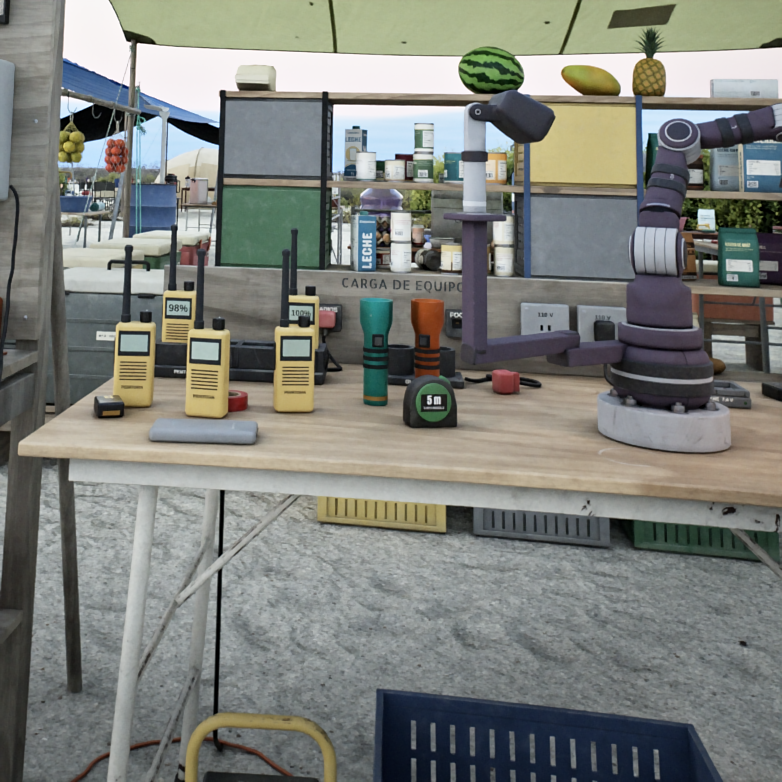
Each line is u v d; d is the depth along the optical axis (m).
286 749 1.985
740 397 1.643
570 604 2.691
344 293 1.930
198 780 1.880
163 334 1.776
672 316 1.409
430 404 1.437
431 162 3.703
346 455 1.282
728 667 2.396
